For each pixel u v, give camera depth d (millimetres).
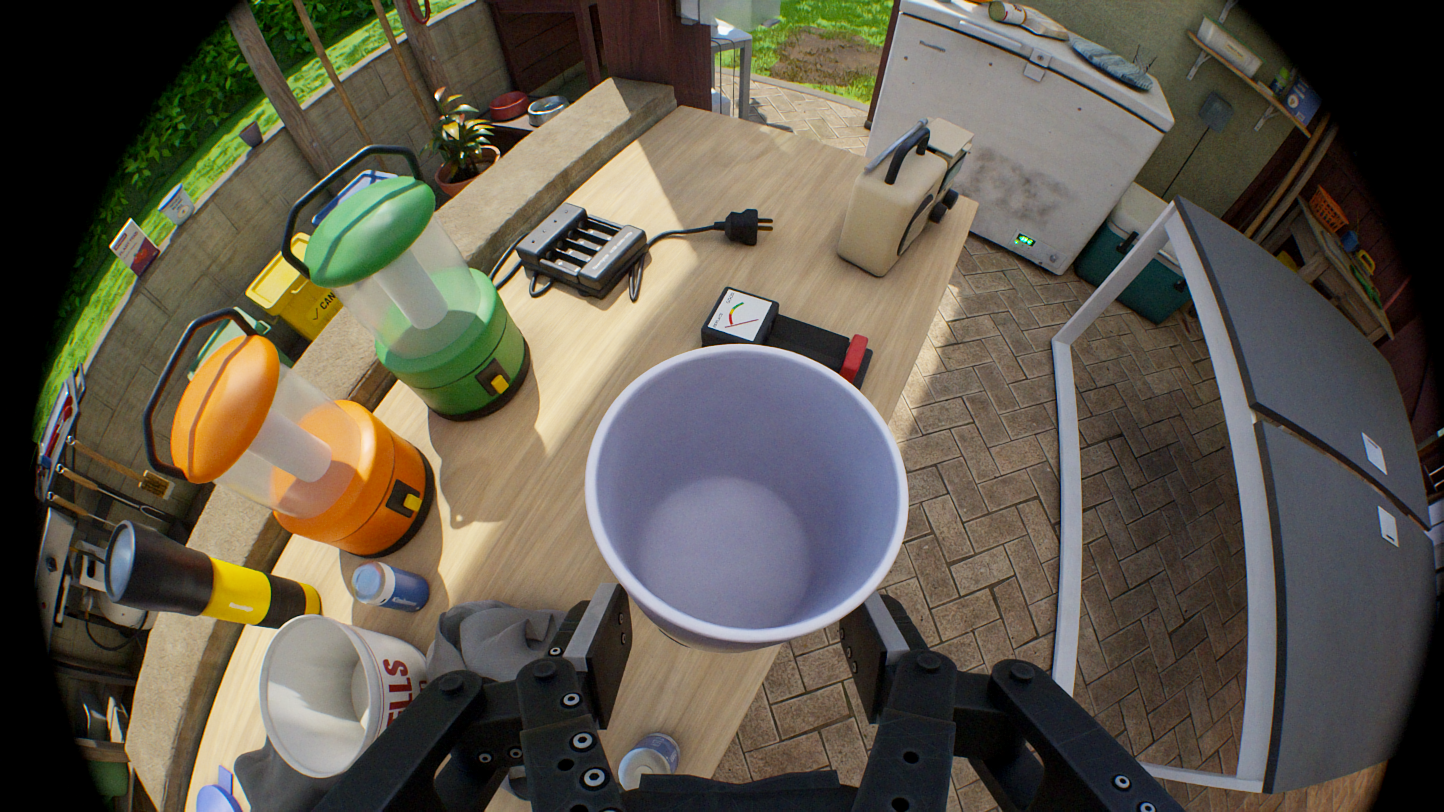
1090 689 1180
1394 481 616
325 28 3141
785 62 2283
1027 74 1051
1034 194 1422
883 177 378
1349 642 486
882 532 106
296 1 620
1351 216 847
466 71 1530
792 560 179
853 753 1133
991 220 1616
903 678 87
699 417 136
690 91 609
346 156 1312
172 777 249
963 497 1371
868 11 2706
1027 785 78
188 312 1020
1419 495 609
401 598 316
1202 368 1598
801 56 2325
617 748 320
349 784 57
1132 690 1177
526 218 482
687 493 183
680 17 482
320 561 357
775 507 185
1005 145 1321
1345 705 445
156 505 1127
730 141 548
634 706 330
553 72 1922
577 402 412
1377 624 492
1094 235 1565
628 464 124
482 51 1521
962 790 1097
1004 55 1041
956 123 1343
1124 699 1168
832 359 422
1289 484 592
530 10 1365
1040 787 68
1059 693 78
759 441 153
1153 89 973
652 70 550
